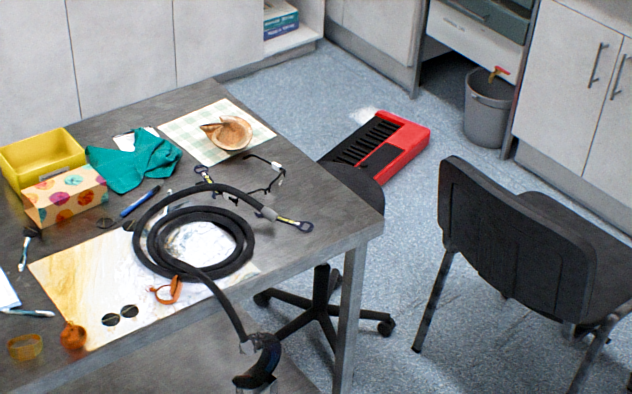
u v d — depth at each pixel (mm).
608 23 2939
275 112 3876
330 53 4272
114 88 3660
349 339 2156
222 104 2241
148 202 1942
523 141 3545
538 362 2799
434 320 2934
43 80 3449
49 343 1628
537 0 3175
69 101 3569
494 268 2279
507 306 2986
